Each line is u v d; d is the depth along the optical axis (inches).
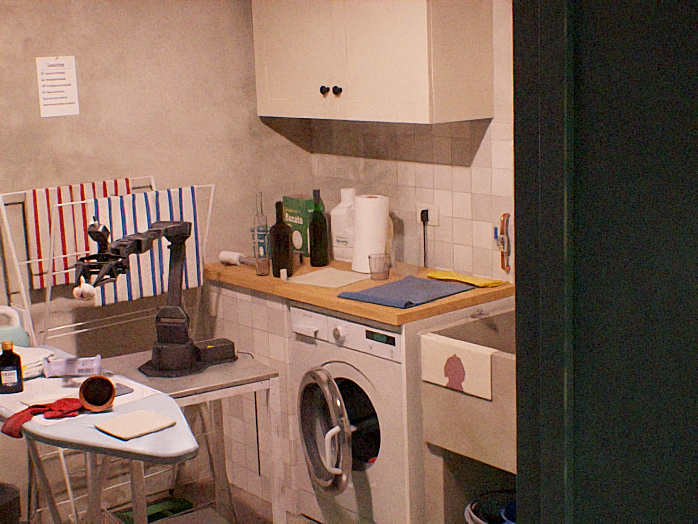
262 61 174.60
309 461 156.75
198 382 127.92
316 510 163.17
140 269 148.00
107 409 110.68
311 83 166.52
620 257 37.08
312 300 153.60
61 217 157.73
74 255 156.39
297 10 166.42
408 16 148.48
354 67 158.46
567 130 37.52
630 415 37.76
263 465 171.82
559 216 38.20
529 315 40.60
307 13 164.72
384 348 145.18
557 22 37.00
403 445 145.48
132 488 124.30
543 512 40.92
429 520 145.90
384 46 152.98
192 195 151.60
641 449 37.63
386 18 151.82
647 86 35.26
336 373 154.85
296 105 169.65
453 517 144.93
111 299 145.65
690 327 35.40
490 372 130.65
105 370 124.08
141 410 108.88
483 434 133.69
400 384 144.06
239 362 135.29
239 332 171.28
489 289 152.48
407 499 146.23
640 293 36.68
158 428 103.70
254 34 175.13
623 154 36.35
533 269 40.11
